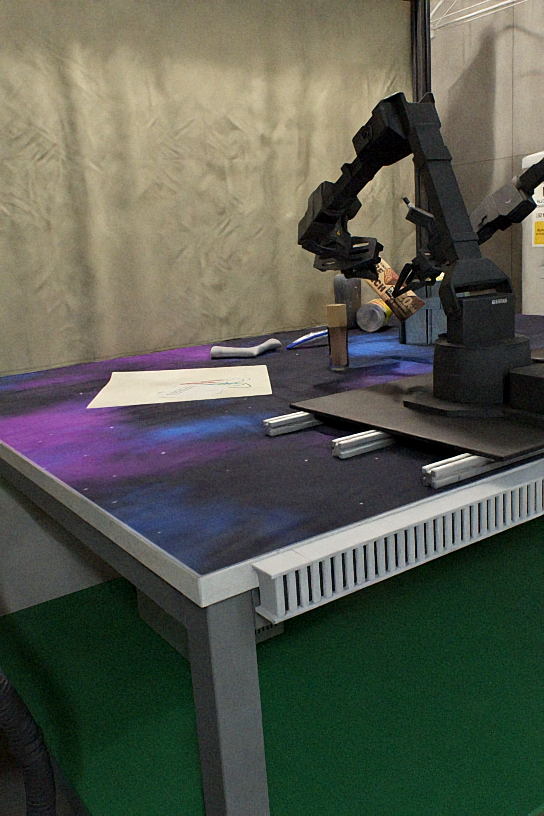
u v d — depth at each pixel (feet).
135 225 5.937
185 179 6.133
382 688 4.369
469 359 3.159
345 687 4.403
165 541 2.256
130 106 5.782
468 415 3.082
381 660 4.649
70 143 5.580
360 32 6.907
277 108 6.556
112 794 3.693
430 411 3.191
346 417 3.226
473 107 9.240
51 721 4.296
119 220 5.886
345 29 6.807
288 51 6.503
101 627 5.303
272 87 6.497
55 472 3.040
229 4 6.141
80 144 5.602
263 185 6.552
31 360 5.642
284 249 6.818
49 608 5.643
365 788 3.608
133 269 5.990
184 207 6.165
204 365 5.360
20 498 6.411
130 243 5.947
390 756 3.810
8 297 5.499
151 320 6.141
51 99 5.473
